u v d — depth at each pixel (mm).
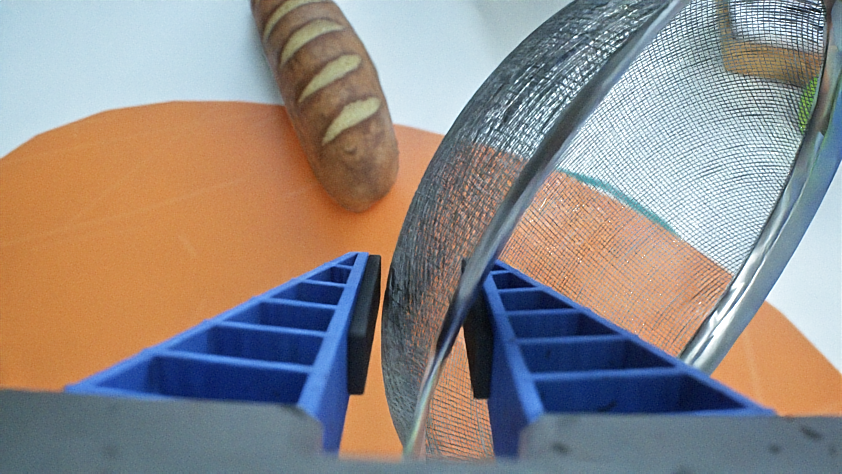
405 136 494
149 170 474
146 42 581
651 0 86
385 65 552
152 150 488
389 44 572
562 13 95
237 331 71
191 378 62
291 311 79
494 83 94
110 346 379
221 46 574
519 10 607
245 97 526
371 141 432
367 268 99
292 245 427
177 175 470
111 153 486
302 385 60
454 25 590
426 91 529
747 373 363
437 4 614
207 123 506
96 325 388
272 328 70
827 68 134
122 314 393
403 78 540
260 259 420
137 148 489
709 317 176
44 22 610
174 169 474
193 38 583
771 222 166
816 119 147
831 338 377
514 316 78
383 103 466
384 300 106
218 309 395
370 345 87
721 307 175
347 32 509
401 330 96
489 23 592
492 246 69
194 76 546
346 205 429
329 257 421
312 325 79
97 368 369
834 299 395
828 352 370
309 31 498
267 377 61
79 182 467
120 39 586
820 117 146
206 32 589
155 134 499
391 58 558
